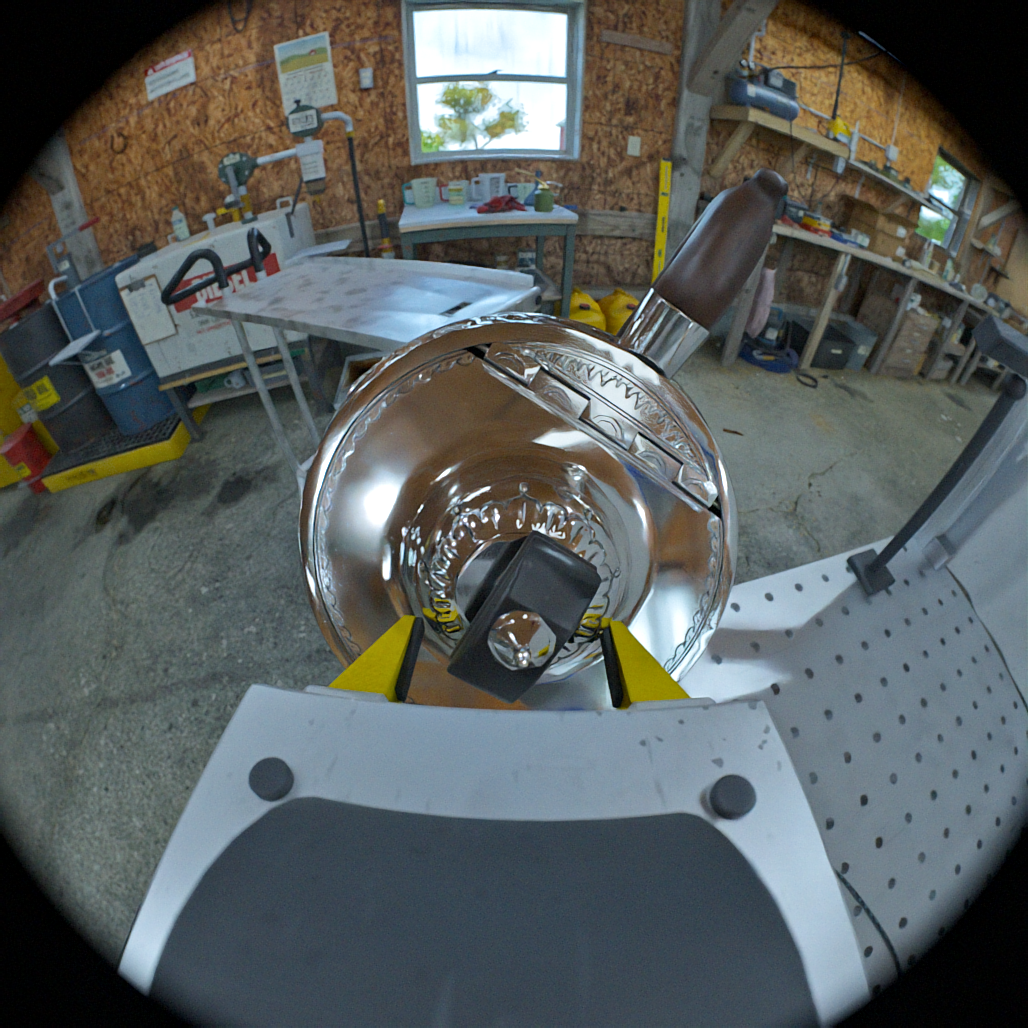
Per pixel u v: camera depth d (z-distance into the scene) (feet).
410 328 1.883
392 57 4.002
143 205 4.517
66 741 2.742
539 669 0.240
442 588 0.312
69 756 2.641
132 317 4.263
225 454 5.943
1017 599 1.011
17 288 4.203
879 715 1.038
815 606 1.349
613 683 0.298
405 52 3.968
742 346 7.674
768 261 7.754
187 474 5.652
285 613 4.117
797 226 6.201
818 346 7.692
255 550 4.670
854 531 4.848
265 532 4.861
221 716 3.303
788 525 4.929
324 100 4.308
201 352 5.122
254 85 3.718
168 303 2.613
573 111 5.329
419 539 0.341
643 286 8.086
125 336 4.640
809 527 4.903
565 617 0.236
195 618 4.001
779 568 4.481
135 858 2.173
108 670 3.425
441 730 0.169
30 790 2.199
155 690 3.373
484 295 2.179
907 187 5.283
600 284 7.967
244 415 6.674
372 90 4.392
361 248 6.483
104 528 4.884
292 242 4.762
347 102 4.454
